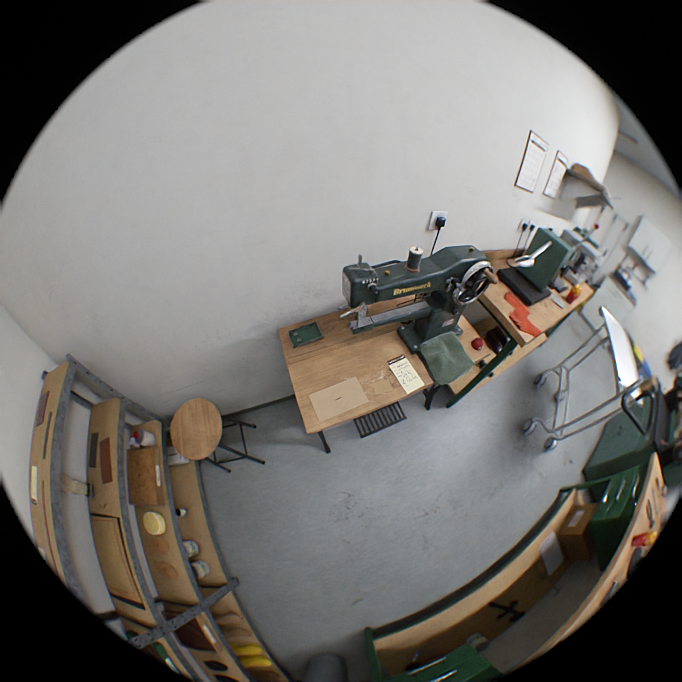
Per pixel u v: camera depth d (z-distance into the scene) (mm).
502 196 691
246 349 909
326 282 797
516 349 1489
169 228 408
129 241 362
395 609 594
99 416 549
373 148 447
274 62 183
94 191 200
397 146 454
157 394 873
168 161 278
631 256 1011
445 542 859
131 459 689
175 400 974
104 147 140
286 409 1413
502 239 938
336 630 499
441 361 729
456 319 752
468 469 1135
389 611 588
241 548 830
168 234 418
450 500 1027
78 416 461
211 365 892
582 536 384
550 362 1605
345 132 391
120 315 492
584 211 941
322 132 376
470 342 813
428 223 726
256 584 684
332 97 300
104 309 438
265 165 402
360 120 369
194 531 768
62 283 272
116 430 533
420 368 744
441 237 805
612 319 764
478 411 1377
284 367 1131
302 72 224
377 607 615
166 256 460
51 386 288
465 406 1407
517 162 540
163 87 120
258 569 756
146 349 651
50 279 228
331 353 782
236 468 1149
